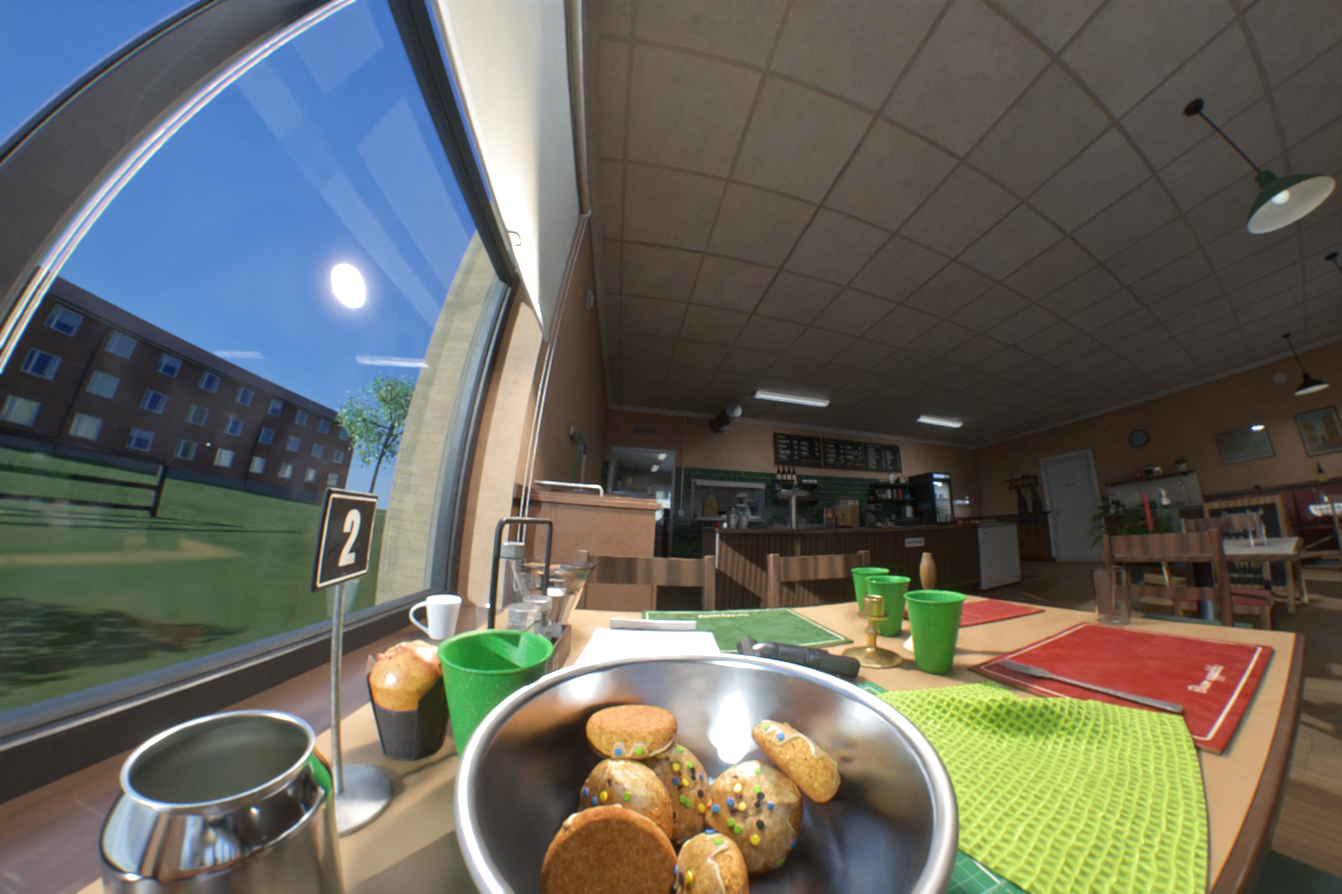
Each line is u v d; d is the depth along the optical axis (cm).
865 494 581.1
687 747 20.8
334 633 13.5
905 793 10.5
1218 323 155.9
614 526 121.6
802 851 12.3
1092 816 8.6
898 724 13.7
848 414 522.2
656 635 40.5
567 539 117.0
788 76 103.5
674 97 116.5
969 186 135.8
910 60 86.9
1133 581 189.2
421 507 221.6
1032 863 7.7
